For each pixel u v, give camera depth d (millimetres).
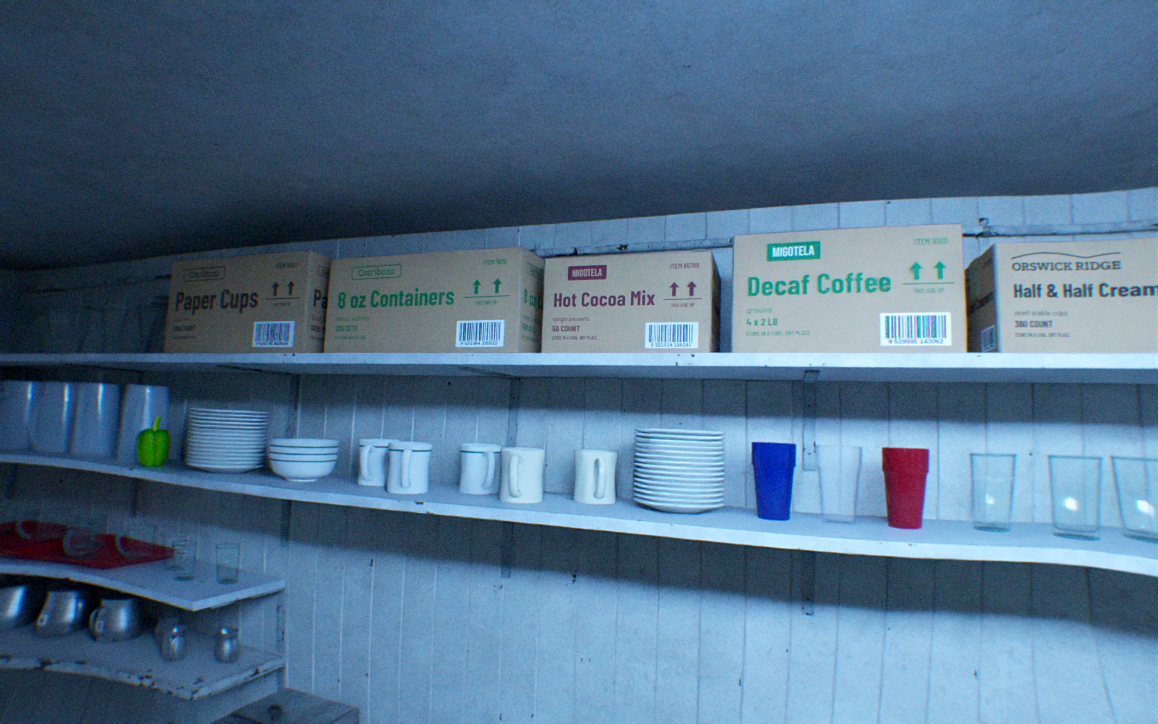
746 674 1201
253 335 1339
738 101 867
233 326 1360
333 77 834
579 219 1398
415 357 1177
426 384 1500
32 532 1835
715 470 1099
